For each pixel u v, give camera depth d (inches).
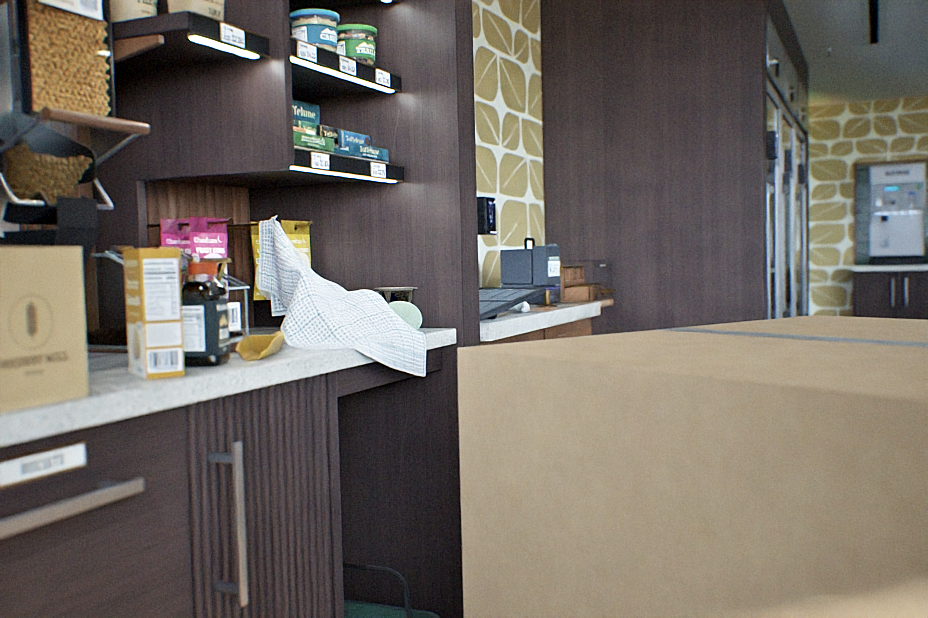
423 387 76.95
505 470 52.05
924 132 303.45
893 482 33.26
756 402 37.92
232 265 80.49
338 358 58.80
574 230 157.30
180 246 68.54
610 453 45.06
